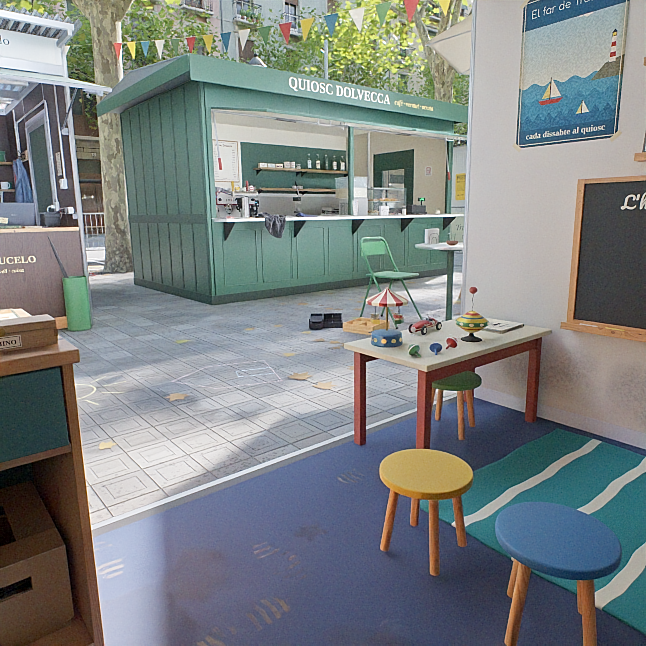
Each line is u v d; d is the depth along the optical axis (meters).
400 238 7.742
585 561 1.114
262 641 1.254
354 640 1.253
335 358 3.698
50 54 4.447
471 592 1.405
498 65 2.509
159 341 4.278
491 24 2.509
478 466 2.099
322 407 2.765
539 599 1.376
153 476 2.059
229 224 5.789
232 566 1.523
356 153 9.824
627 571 1.469
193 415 2.682
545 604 1.358
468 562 1.525
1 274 4.457
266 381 3.211
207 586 1.442
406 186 9.003
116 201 9.454
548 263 2.450
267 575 1.483
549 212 2.413
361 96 6.483
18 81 5.159
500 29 2.477
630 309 2.185
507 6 2.435
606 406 2.331
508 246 2.599
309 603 1.374
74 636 1.150
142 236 7.364
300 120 6.372
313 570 1.501
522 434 2.393
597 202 2.229
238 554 1.577
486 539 1.614
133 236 7.645
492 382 2.780
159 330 4.688
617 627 1.280
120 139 9.333
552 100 2.331
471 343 2.207
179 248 6.446
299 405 2.805
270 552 1.584
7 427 0.947
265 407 2.783
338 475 2.043
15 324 0.994
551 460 2.127
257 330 4.630
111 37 8.947
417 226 7.940
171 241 6.606
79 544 1.113
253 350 3.949
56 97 4.794
